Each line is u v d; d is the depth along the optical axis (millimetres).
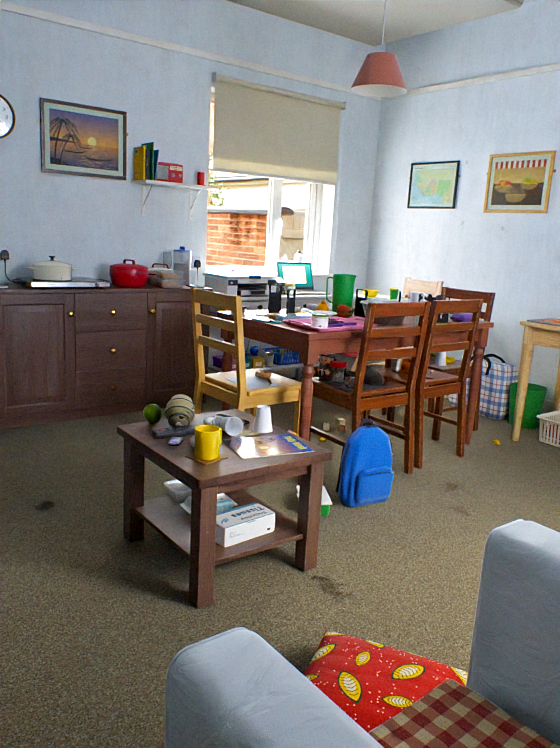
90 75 3971
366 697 1533
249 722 685
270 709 704
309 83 4940
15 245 3910
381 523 2754
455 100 4832
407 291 5131
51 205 3989
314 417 4293
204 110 4475
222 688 733
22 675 1714
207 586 2064
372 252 5651
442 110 4934
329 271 5467
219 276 4484
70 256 4123
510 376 4433
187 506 2414
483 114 4653
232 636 828
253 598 2136
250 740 668
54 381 3788
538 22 4264
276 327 3100
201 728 726
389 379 3529
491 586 1180
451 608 2145
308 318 3290
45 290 3637
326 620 2037
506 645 1164
